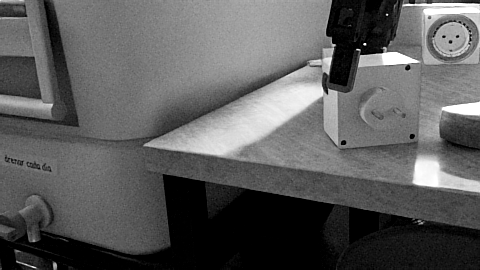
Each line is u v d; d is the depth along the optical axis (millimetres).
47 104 651
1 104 689
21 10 636
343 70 472
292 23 903
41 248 824
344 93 495
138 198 678
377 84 496
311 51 987
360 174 452
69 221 749
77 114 660
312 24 973
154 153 555
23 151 741
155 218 693
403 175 444
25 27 637
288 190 487
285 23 881
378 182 442
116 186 675
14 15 671
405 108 505
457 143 498
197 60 686
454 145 501
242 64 783
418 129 513
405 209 437
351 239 1121
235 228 790
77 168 697
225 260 758
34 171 745
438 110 607
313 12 969
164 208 693
